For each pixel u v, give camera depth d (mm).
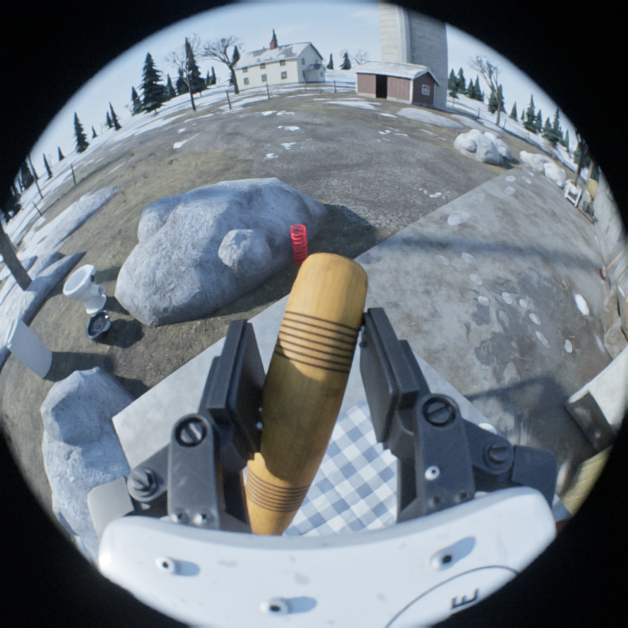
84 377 1004
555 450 958
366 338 88
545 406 1174
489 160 3908
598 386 758
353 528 287
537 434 1077
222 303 1804
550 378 1284
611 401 622
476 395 1323
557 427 1053
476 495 286
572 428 997
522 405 1223
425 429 52
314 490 328
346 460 353
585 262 2098
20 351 1114
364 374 96
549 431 1059
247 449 72
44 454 615
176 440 53
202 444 53
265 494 81
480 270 1934
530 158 4909
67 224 3272
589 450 801
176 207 1649
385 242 2154
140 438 372
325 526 292
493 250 2103
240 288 1821
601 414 723
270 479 80
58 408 734
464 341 1548
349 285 85
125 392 1366
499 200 2825
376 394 78
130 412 401
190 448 52
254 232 1695
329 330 83
